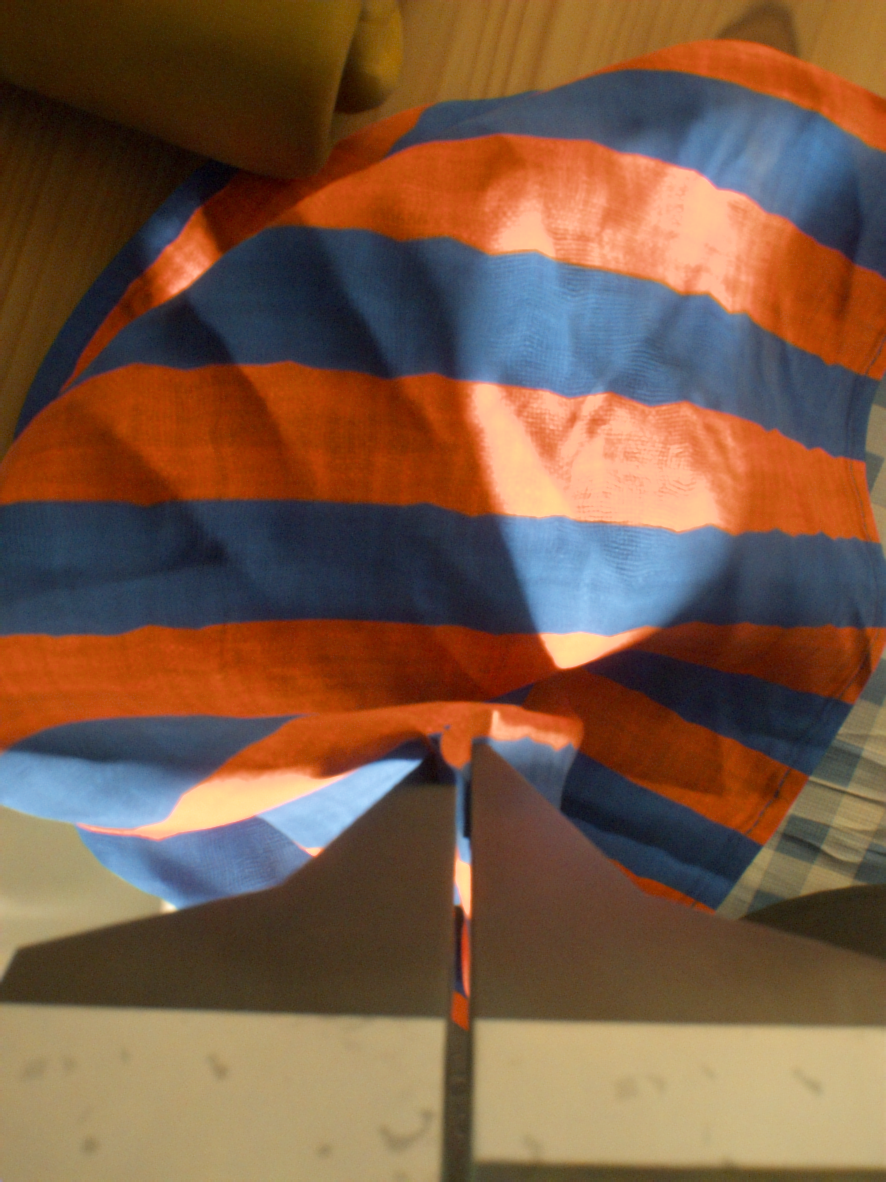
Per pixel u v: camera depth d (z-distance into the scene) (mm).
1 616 124
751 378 170
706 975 78
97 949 80
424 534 147
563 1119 64
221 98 163
